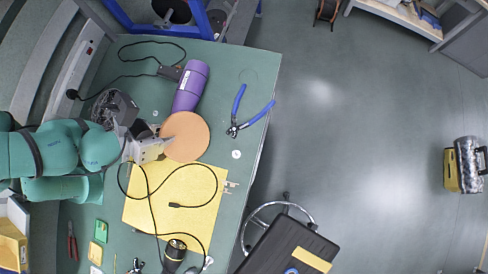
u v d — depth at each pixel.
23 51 0.327
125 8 0.699
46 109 0.439
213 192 0.562
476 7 0.793
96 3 0.536
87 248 0.528
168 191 0.564
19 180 0.385
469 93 1.441
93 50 0.545
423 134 1.376
